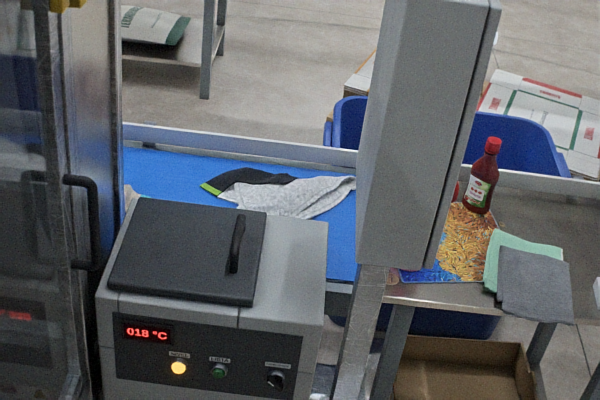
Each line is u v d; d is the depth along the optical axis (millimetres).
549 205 1990
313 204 1862
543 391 2261
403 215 1149
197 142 1983
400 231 1167
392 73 1017
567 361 2638
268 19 4594
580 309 1683
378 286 1389
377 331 2665
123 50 3709
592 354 2676
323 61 4230
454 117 1046
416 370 2274
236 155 2017
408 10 960
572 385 2550
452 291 1688
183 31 3808
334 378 1596
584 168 3196
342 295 1657
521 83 3754
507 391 2242
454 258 1776
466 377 2271
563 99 3674
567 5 5399
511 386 2259
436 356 2297
